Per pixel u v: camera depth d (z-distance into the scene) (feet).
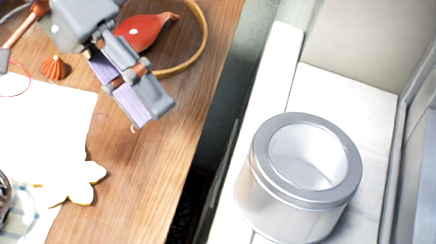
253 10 5.419
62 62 3.658
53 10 2.903
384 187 2.482
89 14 2.910
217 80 3.877
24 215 3.253
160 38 3.948
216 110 6.063
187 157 3.586
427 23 2.520
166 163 3.544
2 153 3.393
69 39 2.956
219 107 6.038
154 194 3.442
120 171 3.470
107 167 3.468
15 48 3.722
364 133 2.585
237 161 2.418
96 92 3.680
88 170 3.391
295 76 2.665
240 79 5.825
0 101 3.538
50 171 3.347
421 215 2.214
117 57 2.944
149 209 3.396
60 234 3.243
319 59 2.691
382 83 2.703
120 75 3.139
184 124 3.685
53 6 2.887
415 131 2.493
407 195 2.347
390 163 2.533
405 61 2.628
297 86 2.636
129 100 3.116
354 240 2.348
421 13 2.502
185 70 3.867
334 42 2.635
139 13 4.011
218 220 2.291
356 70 2.690
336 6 2.546
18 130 3.474
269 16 5.425
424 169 2.308
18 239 3.189
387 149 2.568
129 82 2.939
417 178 2.305
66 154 3.417
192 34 4.008
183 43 3.962
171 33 3.982
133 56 2.956
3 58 2.873
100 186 3.407
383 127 2.616
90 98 3.650
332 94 2.649
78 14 2.896
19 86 3.603
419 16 2.510
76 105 3.612
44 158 3.381
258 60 5.538
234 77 5.824
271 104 2.570
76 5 2.897
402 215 2.329
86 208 3.334
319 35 2.629
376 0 2.503
